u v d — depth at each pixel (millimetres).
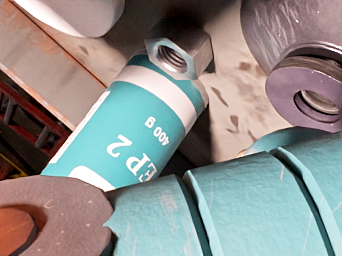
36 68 382
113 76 386
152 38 284
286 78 223
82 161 293
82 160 293
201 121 367
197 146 401
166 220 54
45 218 58
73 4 311
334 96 215
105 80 399
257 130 335
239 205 54
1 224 58
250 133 343
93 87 400
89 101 397
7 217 59
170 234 53
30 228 56
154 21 303
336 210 52
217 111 344
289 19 223
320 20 213
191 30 281
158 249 52
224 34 277
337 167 56
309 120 237
